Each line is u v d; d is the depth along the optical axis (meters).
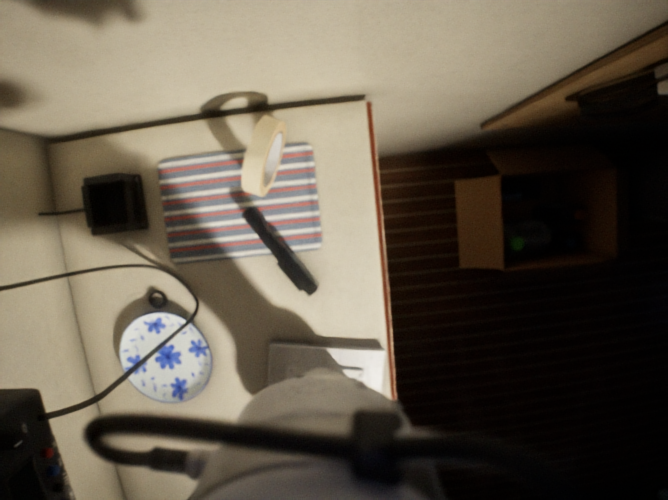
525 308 1.399
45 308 0.525
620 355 1.434
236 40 0.333
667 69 0.400
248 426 0.074
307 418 0.094
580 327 1.413
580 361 1.436
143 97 0.448
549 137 1.151
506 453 0.055
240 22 0.300
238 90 0.474
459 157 1.312
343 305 0.590
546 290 1.389
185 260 0.575
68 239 0.571
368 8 0.300
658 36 0.341
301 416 0.095
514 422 1.474
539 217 1.286
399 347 1.419
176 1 0.254
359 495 0.068
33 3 0.218
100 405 0.616
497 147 1.307
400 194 1.332
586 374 1.445
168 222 0.566
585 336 1.419
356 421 0.079
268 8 0.284
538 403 1.462
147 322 0.582
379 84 0.511
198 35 0.312
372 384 0.594
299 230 0.569
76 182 0.557
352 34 0.347
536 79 0.529
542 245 1.142
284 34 0.333
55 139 0.565
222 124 0.546
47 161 0.551
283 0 0.274
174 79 0.406
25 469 0.249
